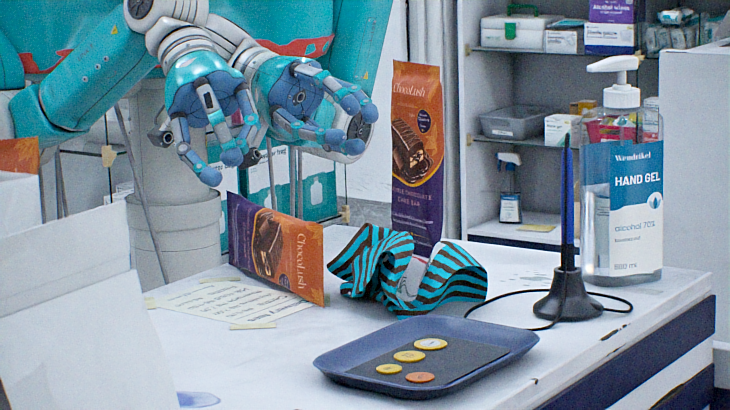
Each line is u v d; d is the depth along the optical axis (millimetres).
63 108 1665
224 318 1351
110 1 1824
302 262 1379
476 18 4975
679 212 2437
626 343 1301
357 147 1590
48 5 1784
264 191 3735
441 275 1319
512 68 5209
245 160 1649
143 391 860
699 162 2400
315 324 1327
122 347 857
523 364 1202
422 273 1396
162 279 1940
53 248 823
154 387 869
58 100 1668
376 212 5172
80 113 1678
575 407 1218
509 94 5210
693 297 1417
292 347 1265
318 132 1567
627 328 1299
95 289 854
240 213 1477
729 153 2368
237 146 1496
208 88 1496
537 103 5181
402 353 1216
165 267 1856
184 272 1939
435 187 1504
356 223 5238
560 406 1195
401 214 1541
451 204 5063
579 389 1221
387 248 1305
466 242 1596
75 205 3580
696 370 1436
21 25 1779
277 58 1634
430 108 1485
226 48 1681
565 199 1304
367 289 1384
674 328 1374
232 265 1529
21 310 807
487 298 1388
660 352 1353
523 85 5198
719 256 2413
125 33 1601
